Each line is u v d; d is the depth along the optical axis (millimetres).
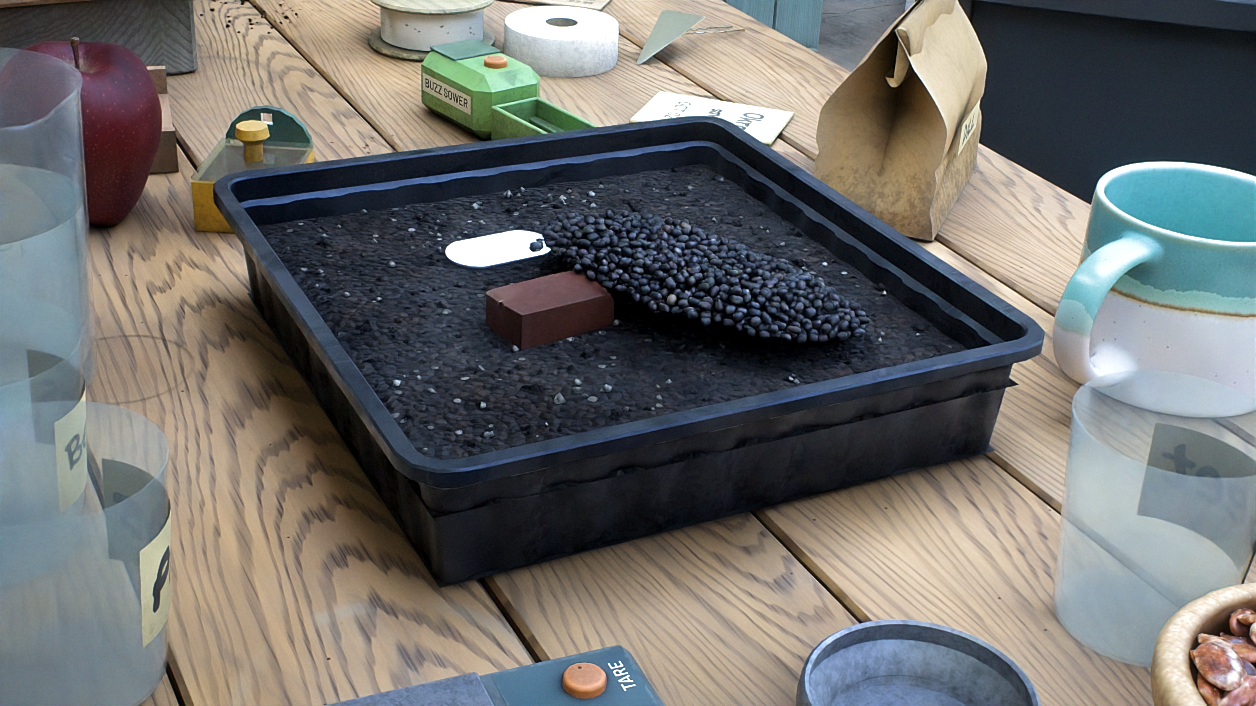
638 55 1134
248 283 792
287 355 730
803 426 622
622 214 734
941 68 868
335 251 732
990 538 629
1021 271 847
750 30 1197
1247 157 1128
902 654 541
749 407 588
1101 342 729
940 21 895
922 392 642
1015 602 594
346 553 600
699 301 658
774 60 1137
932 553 618
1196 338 702
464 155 799
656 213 787
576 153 827
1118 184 754
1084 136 1149
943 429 658
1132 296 709
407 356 650
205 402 691
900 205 872
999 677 529
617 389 631
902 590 597
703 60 1129
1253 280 690
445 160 795
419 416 610
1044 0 1093
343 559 597
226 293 781
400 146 960
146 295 776
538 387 628
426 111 1015
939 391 644
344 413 653
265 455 656
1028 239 884
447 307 687
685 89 1076
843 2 4107
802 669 515
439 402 620
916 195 867
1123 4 1082
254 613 567
